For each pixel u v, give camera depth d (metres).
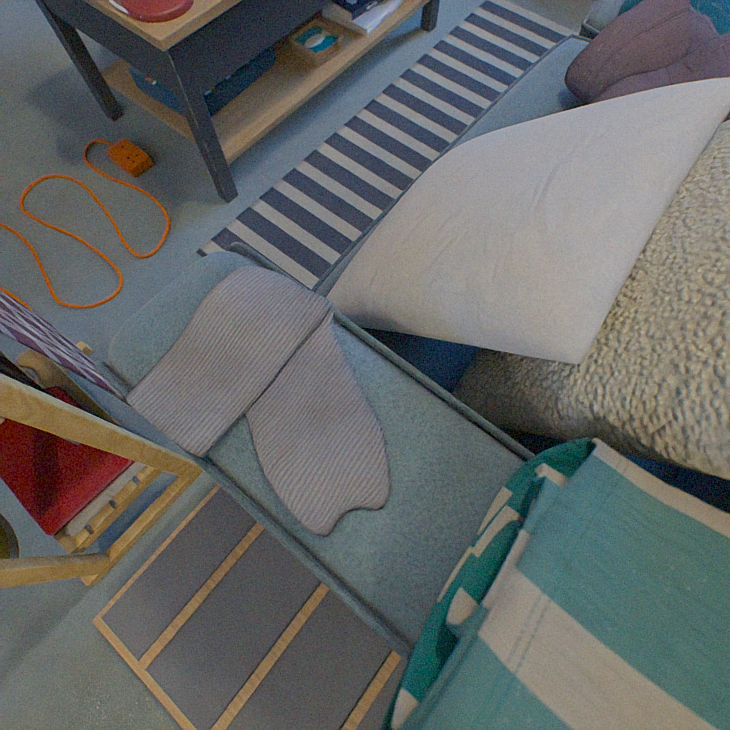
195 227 1.136
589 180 0.344
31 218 1.144
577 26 1.452
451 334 0.374
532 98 0.700
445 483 0.306
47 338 0.646
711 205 0.325
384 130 1.271
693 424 0.263
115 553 0.810
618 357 0.307
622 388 0.300
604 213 0.325
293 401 0.323
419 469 0.310
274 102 1.157
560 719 0.195
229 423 0.317
